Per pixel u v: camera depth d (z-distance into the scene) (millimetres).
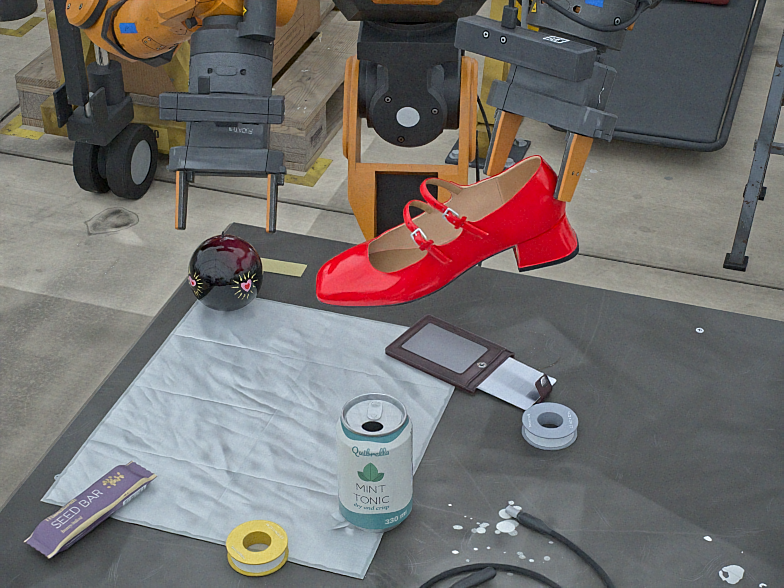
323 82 3732
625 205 3511
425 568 1266
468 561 1273
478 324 1557
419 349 1505
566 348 1522
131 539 1297
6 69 4126
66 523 1288
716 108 3699
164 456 1385
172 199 3545
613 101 3733
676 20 4130
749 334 1540
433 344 1512
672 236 3398
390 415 1257
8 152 3748
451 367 1482
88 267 3306
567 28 1268
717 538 1294
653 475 1362
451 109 1938
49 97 3704
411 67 1881
